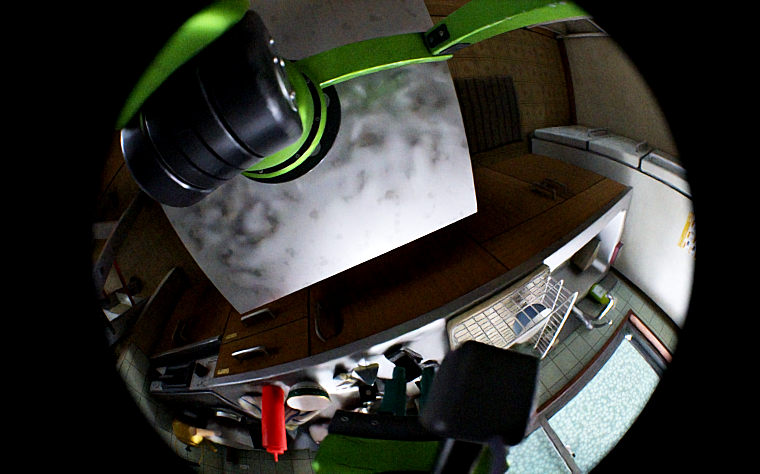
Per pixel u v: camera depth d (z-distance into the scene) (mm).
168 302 719
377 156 322
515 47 816
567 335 688
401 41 174
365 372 380
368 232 382
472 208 422
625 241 683
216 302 683
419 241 665
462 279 491
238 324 547
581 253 817
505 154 1177
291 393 351
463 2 622
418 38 175
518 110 1036
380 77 261
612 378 479
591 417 407
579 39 607
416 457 66
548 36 771
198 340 512
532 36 773
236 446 394
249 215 302
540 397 550
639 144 482
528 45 812
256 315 566
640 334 494
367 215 366
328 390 447
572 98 1036
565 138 870
